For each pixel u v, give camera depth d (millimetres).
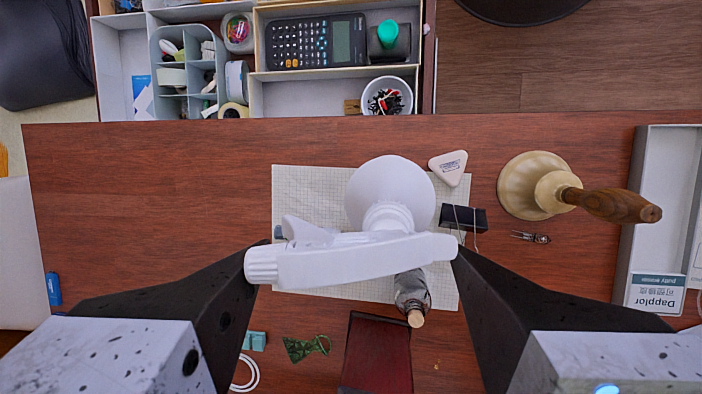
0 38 615
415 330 384
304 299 402
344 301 394
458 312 371
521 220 344
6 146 693
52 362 62
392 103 429
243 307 104
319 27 444
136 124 404
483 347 93
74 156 427
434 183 353
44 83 598
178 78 447
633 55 926
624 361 60
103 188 427
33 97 623
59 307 474
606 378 57
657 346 63
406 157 354
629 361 60
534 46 966
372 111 447
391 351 327
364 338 344
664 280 312
